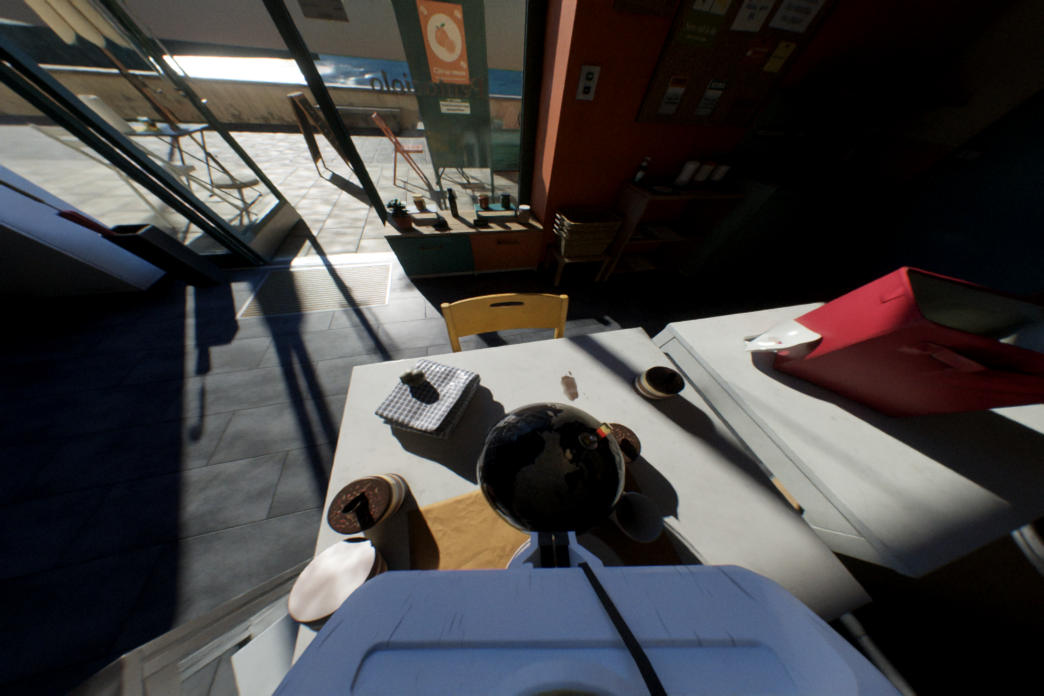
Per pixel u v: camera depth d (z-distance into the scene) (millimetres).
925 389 480
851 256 1765
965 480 477
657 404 550
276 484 961
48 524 845
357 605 105
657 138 1365
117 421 1084
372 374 559
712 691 72
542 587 110
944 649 771
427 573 122
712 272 2039
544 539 156
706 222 1740
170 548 822
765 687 72
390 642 89
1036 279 1208
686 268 2024
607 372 602
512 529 385
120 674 266
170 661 295
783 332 657
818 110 1389
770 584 103
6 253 1227
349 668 81
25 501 882
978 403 449
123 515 872
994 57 1210
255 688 526
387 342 1477
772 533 401
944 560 391
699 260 1897
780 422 538
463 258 1791
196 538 843
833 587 361
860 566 733
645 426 513
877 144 1586
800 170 1595
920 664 747
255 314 1564
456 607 102
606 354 641
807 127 1466
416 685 77
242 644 624
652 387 507
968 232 1343
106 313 1502
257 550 831
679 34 1005
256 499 925
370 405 509
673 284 2088
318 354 1388
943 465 494
